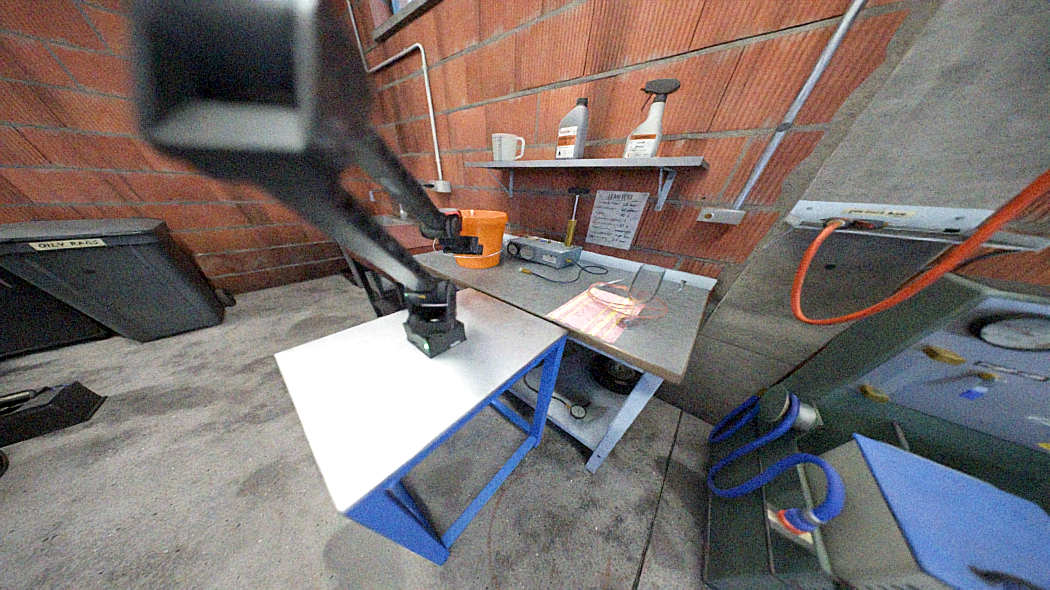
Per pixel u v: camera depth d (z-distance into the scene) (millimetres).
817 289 690
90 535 690
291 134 125
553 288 805
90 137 1333
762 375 880
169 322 1474
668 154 784
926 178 511
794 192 648
